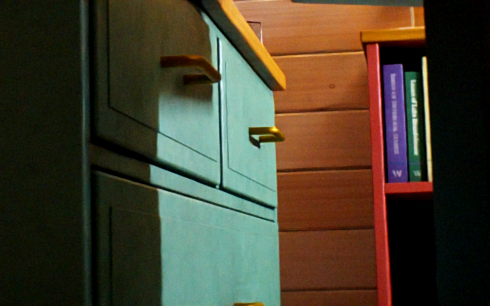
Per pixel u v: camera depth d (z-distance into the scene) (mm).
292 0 1351
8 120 868
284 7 2524
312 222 2455
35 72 870
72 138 859
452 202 1107
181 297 1152
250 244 1646
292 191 2470
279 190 2475
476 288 1060
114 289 901
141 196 1011
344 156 2462
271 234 1901
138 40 1022
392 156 2173
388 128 2181
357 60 2483
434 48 1148
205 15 1415
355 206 2445
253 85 1770
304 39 2508
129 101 978
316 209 2457
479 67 1060
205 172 1327
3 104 871
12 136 866
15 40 876
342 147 2465
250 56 1723
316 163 2469
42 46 872
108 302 887
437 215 1137
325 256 2441
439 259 1132
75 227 850
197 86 1295
